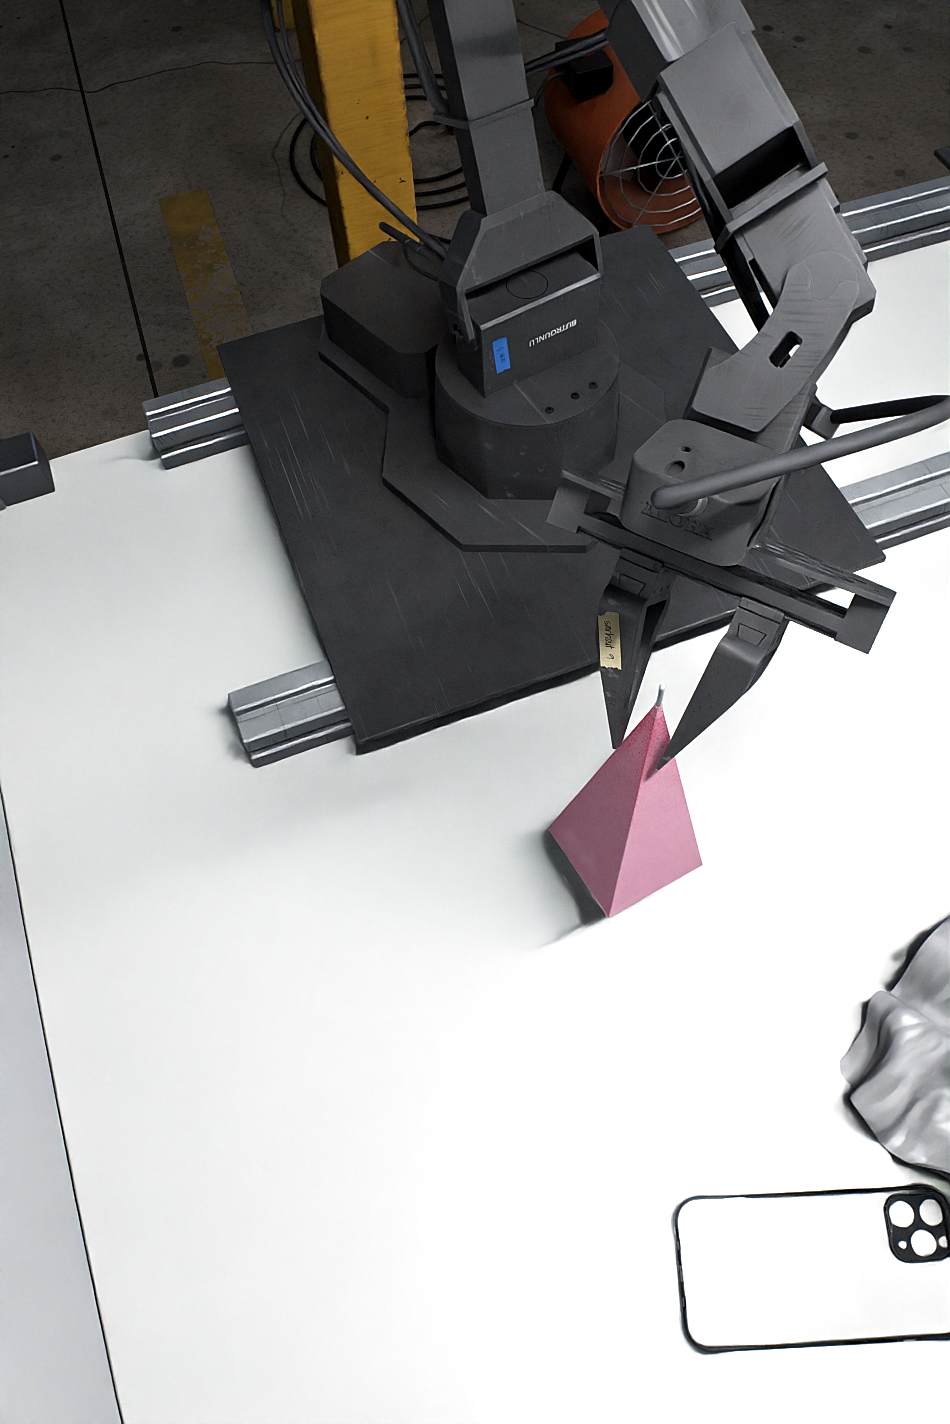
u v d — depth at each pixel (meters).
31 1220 0.509
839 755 0.691
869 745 0.694
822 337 0.400
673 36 0.400
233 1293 0.550
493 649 0.683
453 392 0.681
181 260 2.024
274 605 0.761
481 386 0.672
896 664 0.722
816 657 0.727
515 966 0.631
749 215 0.392
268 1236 0.564
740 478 0.306
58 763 0.705
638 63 0.413
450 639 0.688
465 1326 0.540
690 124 0.382
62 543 0.794
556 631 0.688
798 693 0.714
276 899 0.655
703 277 0.860
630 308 0.831
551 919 0.644
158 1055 0.612
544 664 0.677
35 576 0.780
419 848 0.669
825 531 0.721
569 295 0.646
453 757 0.699
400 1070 0.604
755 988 0.620
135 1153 0.586
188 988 0.630
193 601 0.765
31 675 0.739
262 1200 0.572
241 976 0.633
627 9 0.402
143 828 0.681
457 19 0.531
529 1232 0.561
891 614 0.742
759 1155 0.576
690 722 0.465
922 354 0.863
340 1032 0.615
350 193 1.051
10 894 0.647
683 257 0.868
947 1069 0.565
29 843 0.678
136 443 0.840
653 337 0.815
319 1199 0.572
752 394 0.413
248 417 0.787
